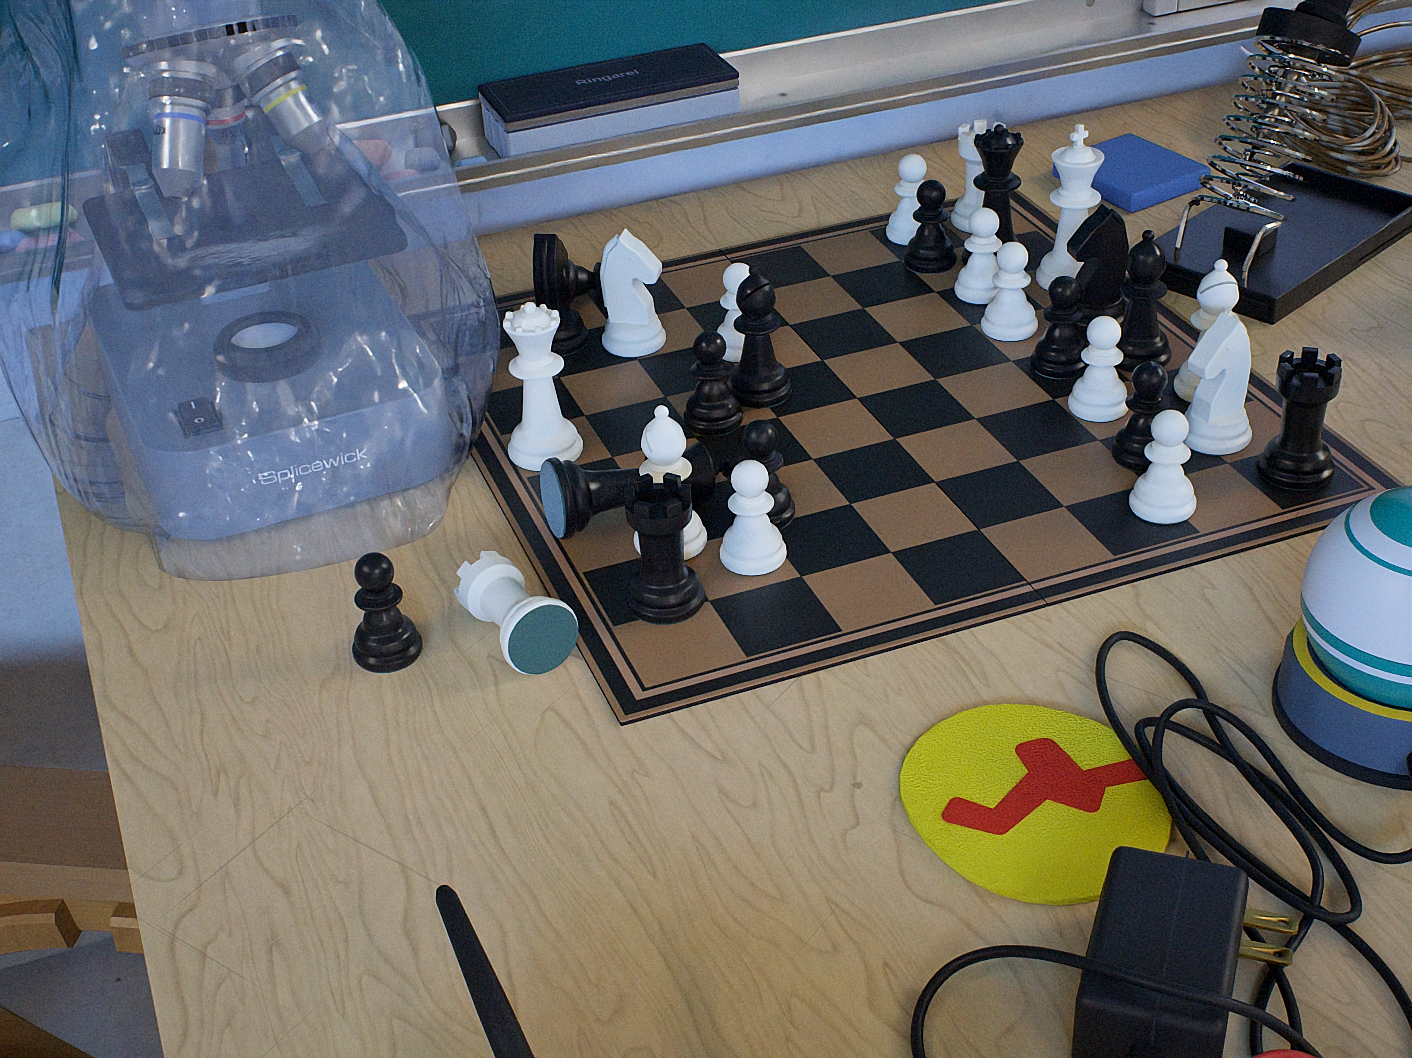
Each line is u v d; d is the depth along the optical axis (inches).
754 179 43.34
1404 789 24.79
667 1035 22.09
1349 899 23.18
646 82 39.22
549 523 30.61
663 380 34.47
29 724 44.45
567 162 38.87
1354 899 23.03
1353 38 34.66
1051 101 45.12
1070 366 33.70
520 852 24.71
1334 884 23.53
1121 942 21.33
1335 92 41.29
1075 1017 20.94
